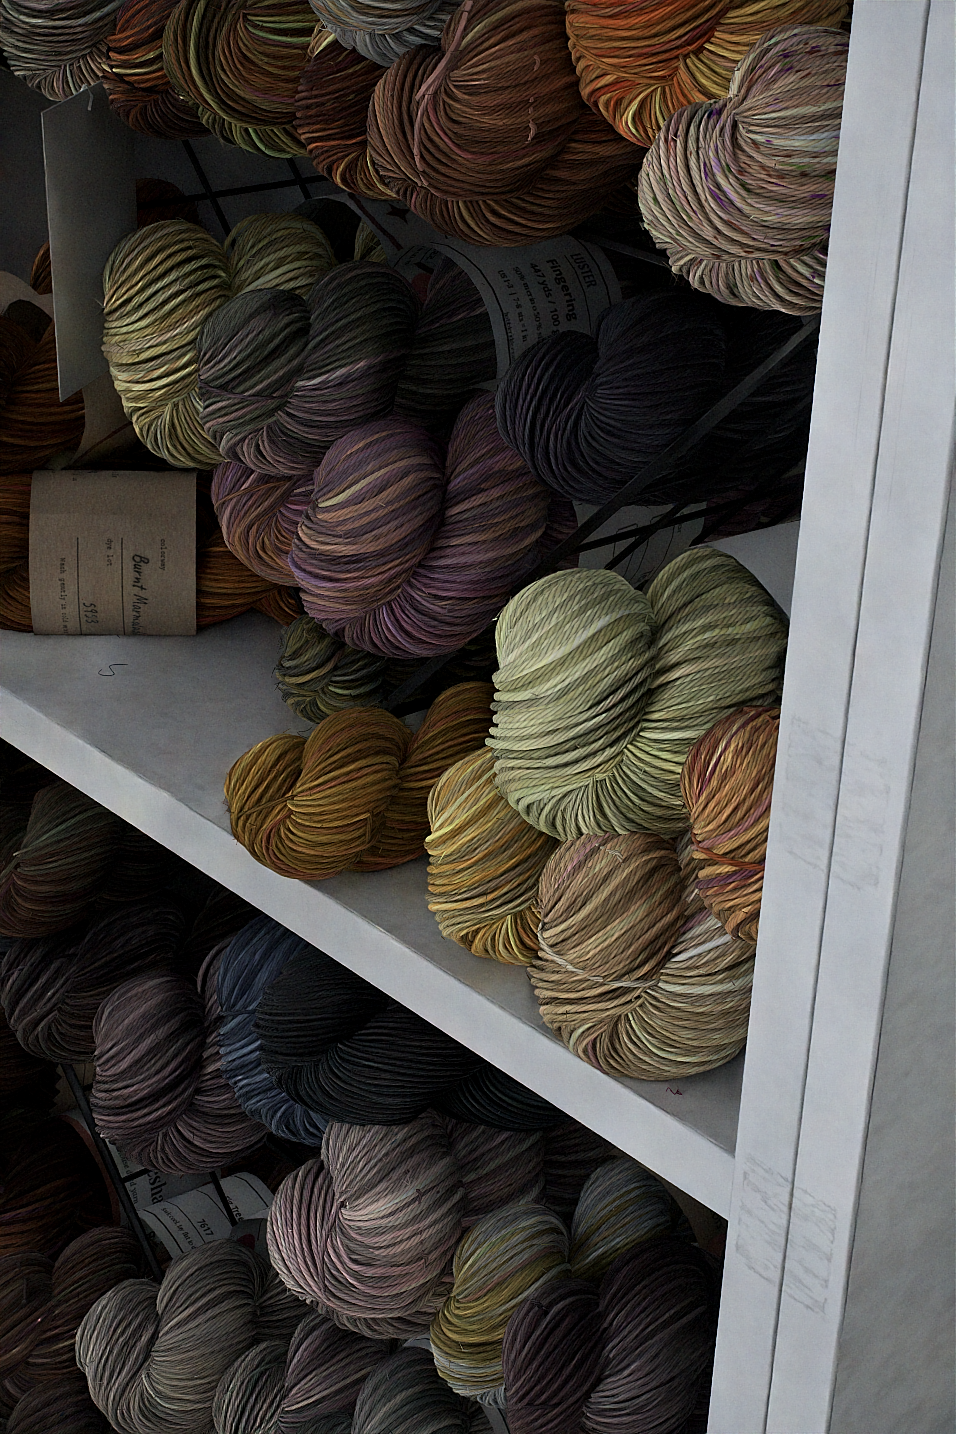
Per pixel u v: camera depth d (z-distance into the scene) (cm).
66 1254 103.1
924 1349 65.5
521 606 68.1
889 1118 60.4
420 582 77.6
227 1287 95.1
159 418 82.3
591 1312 75.8
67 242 81.8
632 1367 74.3
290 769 74.3
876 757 56.5
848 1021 59.3
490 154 67.1
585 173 69.1
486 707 78.0
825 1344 62.7
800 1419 64.2
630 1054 66.4
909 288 52.5
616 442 74.1
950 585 54.4
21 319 93.8
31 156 99.2
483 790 70.6
